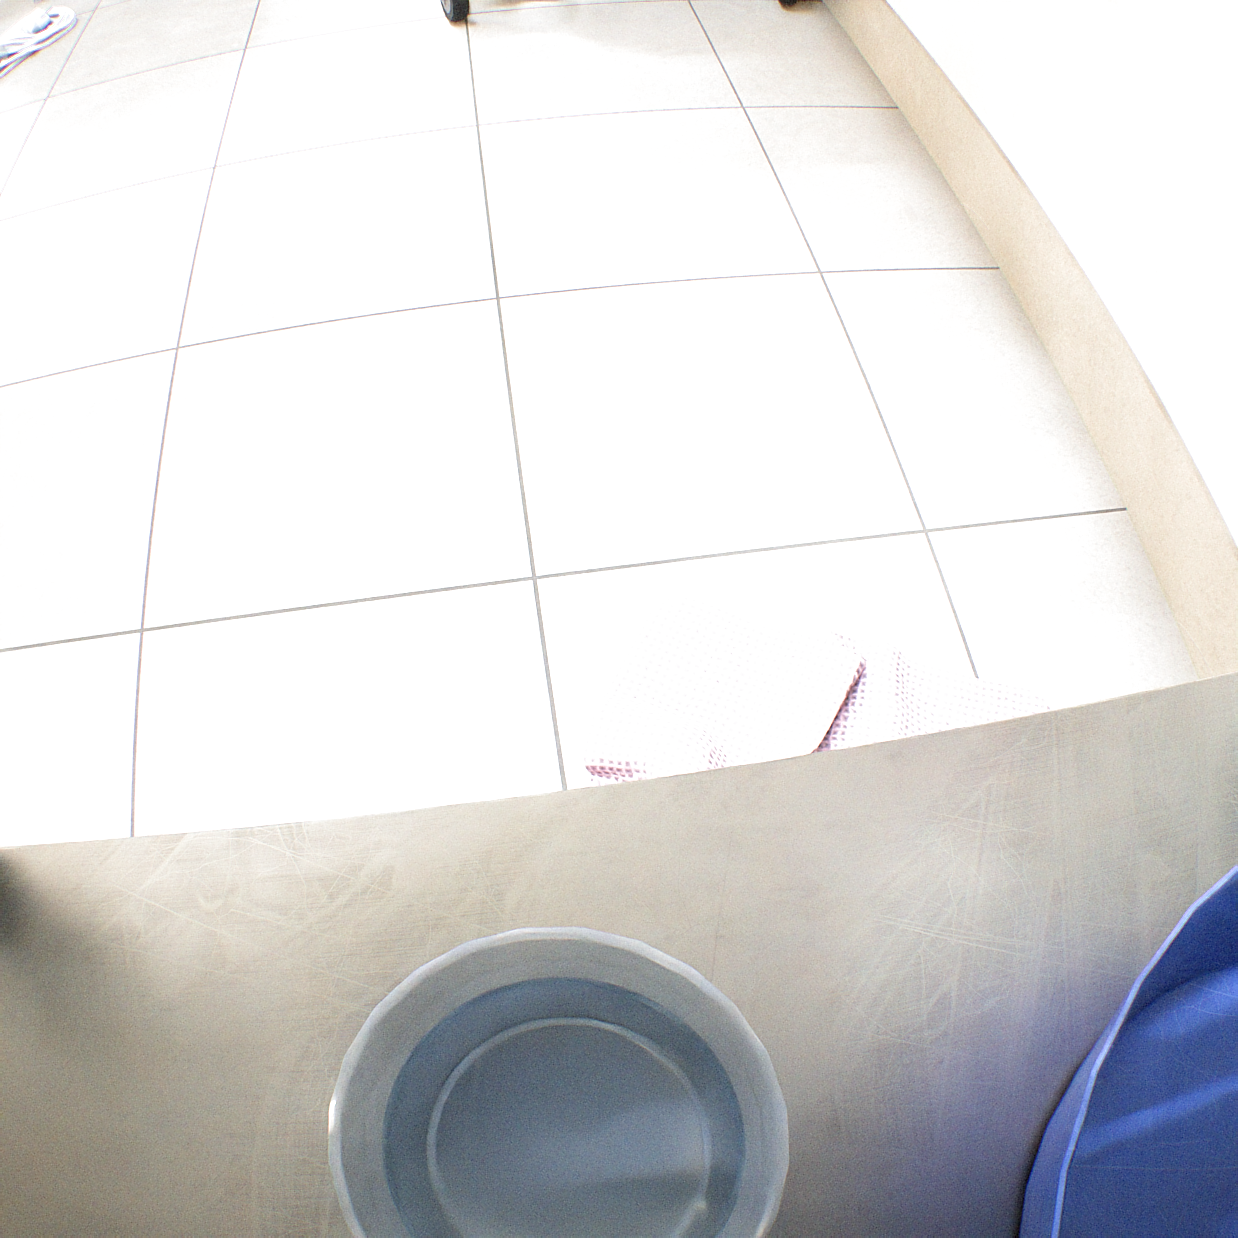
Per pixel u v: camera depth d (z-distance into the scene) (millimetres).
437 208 971
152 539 766
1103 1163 321
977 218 973
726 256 938
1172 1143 323
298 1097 338
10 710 687
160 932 367
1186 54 586
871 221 977
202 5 1259
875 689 696
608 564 761
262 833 390
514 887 383
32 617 728
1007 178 892
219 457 807
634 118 1061
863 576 760
